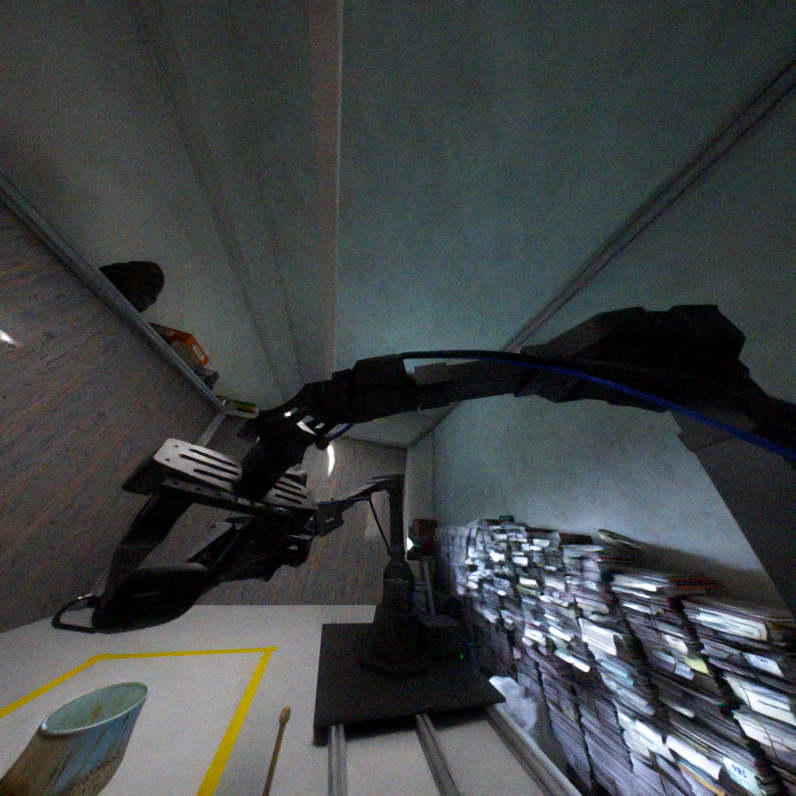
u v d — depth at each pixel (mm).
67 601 609
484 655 1788
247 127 1495
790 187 1051
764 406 91
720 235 1243
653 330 149
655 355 162
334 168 320
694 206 1386
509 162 1558
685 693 829
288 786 258
